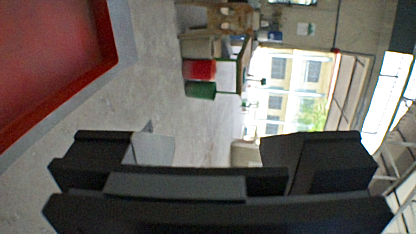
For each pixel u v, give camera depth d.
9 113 0.261
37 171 1.156
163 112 2.762
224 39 4.431
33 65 0.291
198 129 4.251
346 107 7.842
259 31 5.714
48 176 1.236
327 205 0.056
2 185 0.936
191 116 3.789
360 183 0.075
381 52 5.218
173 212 0.057
